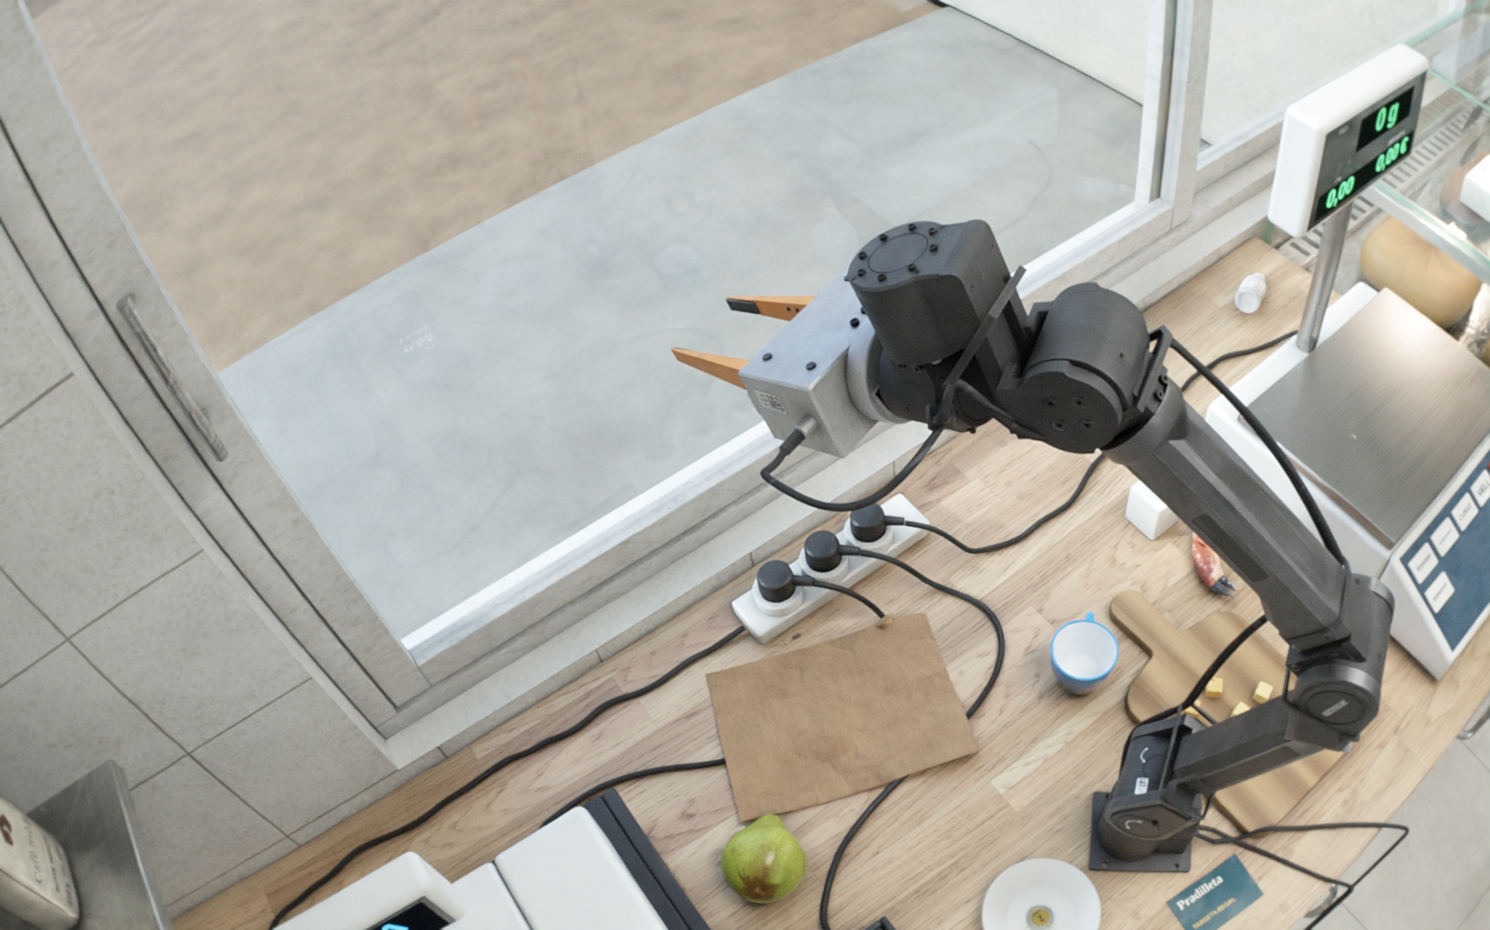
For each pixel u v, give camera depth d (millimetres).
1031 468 1239
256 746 931
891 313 545
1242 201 1459
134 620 766
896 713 1065
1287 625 586
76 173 583
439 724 1105
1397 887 1608
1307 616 571
